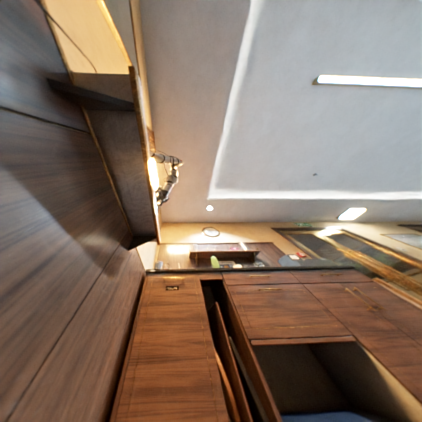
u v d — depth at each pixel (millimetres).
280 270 1091
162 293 880
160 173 1915
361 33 1222
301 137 1828
